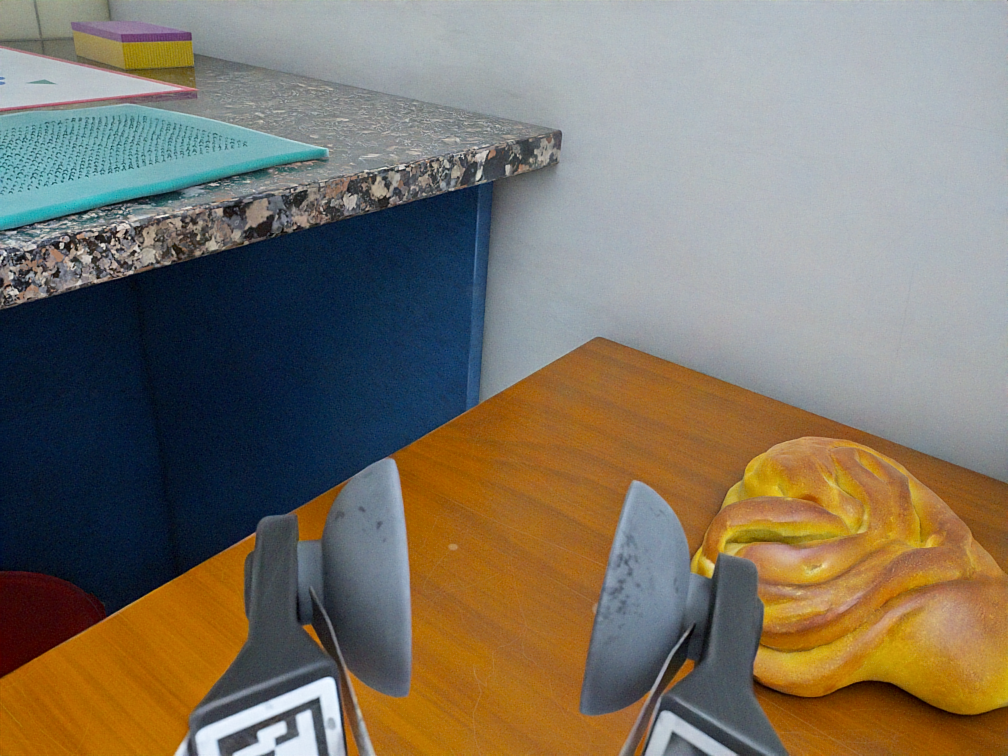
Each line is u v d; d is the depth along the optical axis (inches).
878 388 20.06
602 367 22.22
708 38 19.74
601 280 24.00
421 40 25.08
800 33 18.44
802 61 18.61
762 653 12.61
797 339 20.92
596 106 22.19
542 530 15.77
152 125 19.41
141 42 27.48
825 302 20.15
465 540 15.34
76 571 42.35
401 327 28.73
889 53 17.48
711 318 22.22
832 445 15.84
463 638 13.16
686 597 5.17
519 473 17.44
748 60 19.34
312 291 31.16
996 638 12.07
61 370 37.98
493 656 12.87
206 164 16.33
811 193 19.48
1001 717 12.45
